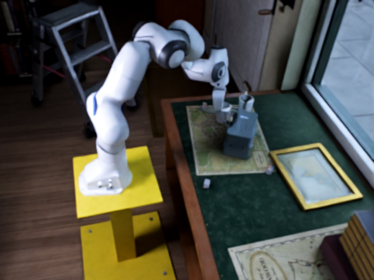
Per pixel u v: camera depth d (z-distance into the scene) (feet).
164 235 6.826
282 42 6.642
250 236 4.503
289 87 6.917
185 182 5.117
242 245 4.406
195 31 4.373
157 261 6.386
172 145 5.670
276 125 6.120
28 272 6.185
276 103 6.582
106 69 10.995
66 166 8.013
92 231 6.779
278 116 6.303
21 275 6.141
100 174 4.832
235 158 5.499
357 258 3.889
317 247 4.426
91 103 4.417
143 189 5.056
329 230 4.614
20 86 10.167
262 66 7.613
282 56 6.701
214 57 5.243
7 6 8.826
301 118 6.288
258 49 7.811
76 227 6.876
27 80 10.198
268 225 4.634
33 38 8.026
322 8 5.940
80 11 8.087
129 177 5.102
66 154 8.285
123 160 4.824
